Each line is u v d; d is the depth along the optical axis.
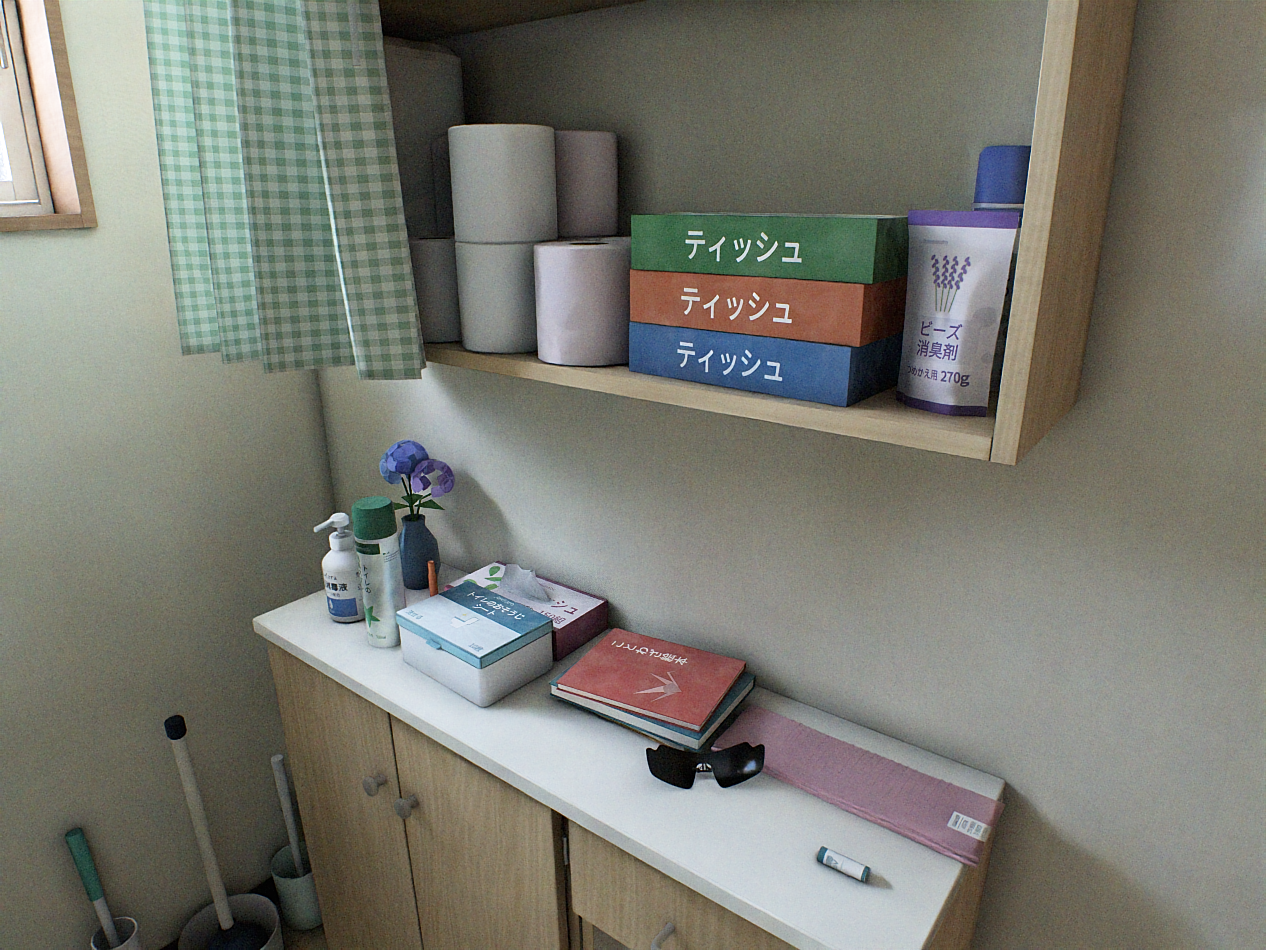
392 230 0.852
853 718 1.041
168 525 1.414
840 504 0.971
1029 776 0.914
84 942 1.423
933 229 0.649
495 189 0.861
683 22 0.924
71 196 1.204
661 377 0.801
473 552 1.438
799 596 1.042
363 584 1.189
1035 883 0.945
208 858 1.471
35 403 1.211
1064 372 0.690
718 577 1.115
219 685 1.552
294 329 0.927
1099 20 0.550
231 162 0.927
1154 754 0.823
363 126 0.818
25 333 1.182
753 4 0.868
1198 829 0.814
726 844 0.844
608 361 0.850
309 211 0.904
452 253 0.965
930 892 0.779
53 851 1.352
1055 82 0.514
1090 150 0.604
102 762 1.396
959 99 0.772
